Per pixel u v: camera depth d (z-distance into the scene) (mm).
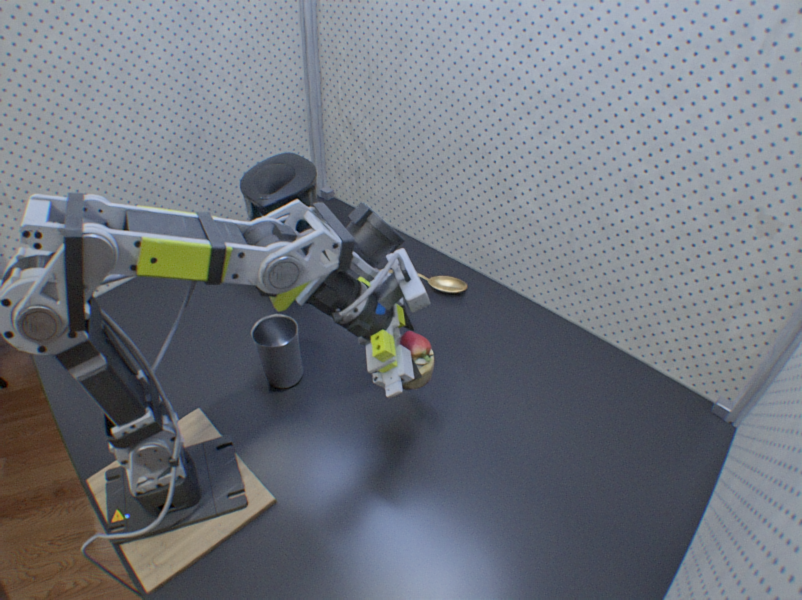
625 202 729
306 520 606
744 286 633
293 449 695
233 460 650
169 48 837
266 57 1015
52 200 353
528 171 839
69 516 1389
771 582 282
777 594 265
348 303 543
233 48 943
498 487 650
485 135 868
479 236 1004
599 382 804
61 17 651
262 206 787
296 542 580
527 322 928
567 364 839
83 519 1390
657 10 541
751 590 302
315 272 482
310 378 808
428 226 1105
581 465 674
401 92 962
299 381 802
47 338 353
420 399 777
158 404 510
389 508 624
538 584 535
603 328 878
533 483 653
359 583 539
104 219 391
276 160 888
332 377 811
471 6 746
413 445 707
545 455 691
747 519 408
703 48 523
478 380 810
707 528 528
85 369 402
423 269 1061
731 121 544
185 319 918
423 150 1000
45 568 1228
